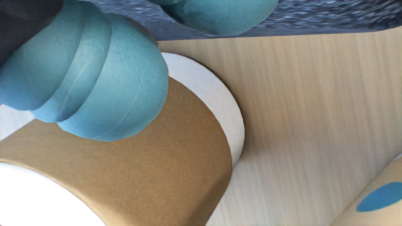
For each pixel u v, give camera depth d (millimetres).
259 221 321
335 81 277
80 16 88
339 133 286
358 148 285
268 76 288
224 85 295
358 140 284
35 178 240
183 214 262
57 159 245
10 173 241
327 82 279
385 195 248
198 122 276
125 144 256
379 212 240
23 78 86
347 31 164
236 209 323
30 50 85
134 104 90
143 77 90
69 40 87
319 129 289
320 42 273
